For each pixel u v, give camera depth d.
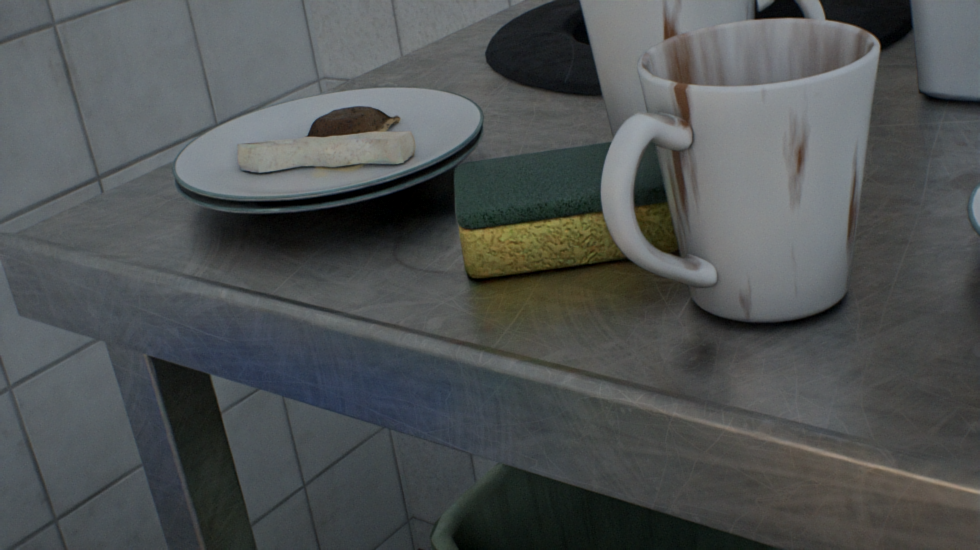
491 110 0.773
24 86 1.158
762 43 0.511
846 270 0.491
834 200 0.466
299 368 0.567
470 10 1.277
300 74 1.416
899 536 0.409
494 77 0.833
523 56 0.841
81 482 1.277
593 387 0.465
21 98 1.157
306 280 0.587
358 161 0.671
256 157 0.674
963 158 0.610
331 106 0.759
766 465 0.429
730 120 0.446
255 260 0.616
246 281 0.596
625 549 1.103
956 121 0.654
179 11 1.276
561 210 0.548
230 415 1.418
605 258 0.558
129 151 1.257
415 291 0.561
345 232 0.632
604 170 0.457
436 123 0.713
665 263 0.473
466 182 0.581
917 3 0.665
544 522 1.005
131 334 0.641
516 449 0.502
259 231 0.649
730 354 0.476
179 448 0.733
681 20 0.585
